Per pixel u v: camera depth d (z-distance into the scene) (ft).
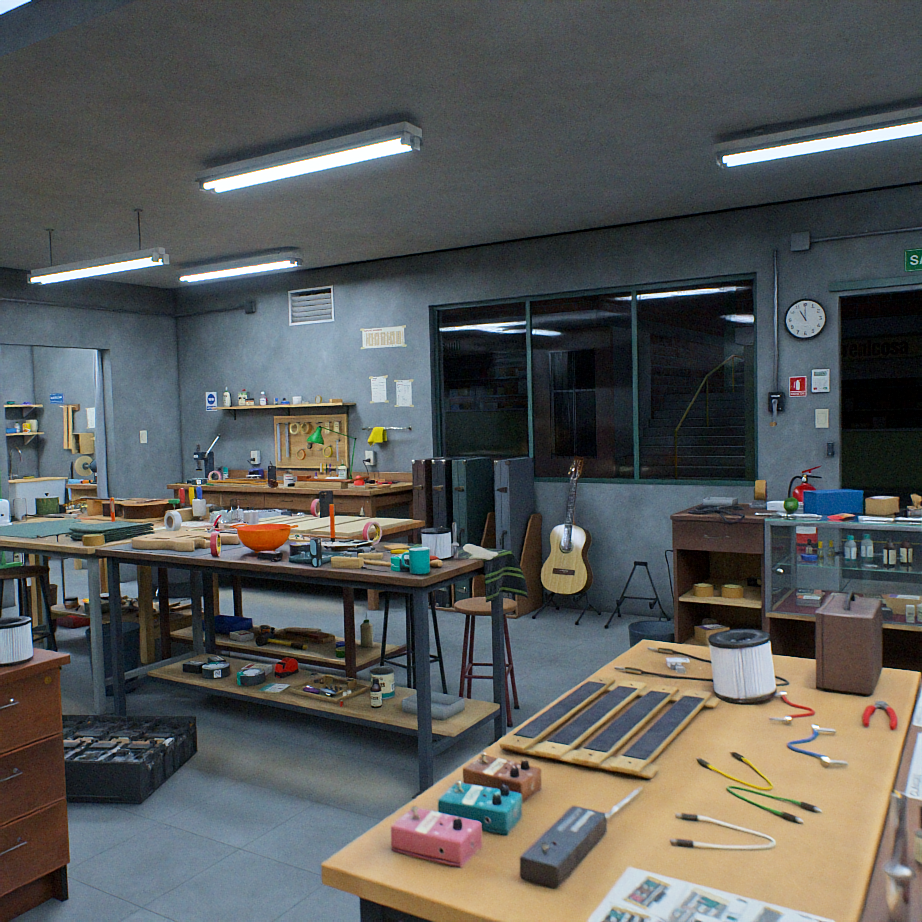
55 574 27.545
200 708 14.438
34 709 8.382
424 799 4.529
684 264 18.956
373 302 23.366
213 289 26.458
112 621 13.843
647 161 14.475
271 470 22.892
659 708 5.653
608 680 6.209
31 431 30.922
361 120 12.065
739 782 4.629
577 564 19.794
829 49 10.071
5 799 8.140
